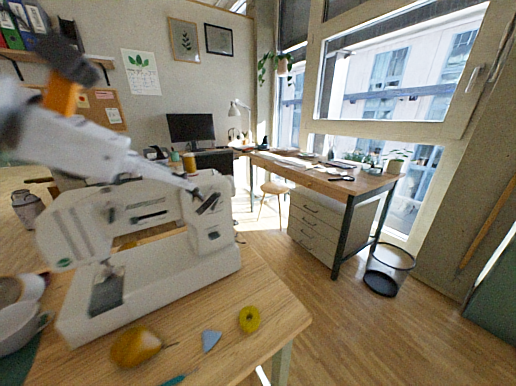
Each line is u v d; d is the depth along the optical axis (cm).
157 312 42.3
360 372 87.4
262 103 268.1
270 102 274.6
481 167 98.8
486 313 100.0
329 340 99.9
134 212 35.8
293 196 156.3
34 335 37.2
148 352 32.6
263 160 175.5
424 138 135.9
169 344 36.4
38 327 37.3
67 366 33.3
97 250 34.0
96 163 20.8
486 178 98.1
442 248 120.4
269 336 37.5
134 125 203.5
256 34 232.7
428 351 94.8
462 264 110.8
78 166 20.0
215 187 42.5
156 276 41.5
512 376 85.6
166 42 194.0
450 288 121.3
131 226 36.3
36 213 196.9
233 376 31.8
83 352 35.3
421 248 130.4
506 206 94.5
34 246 174.5
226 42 222.5
